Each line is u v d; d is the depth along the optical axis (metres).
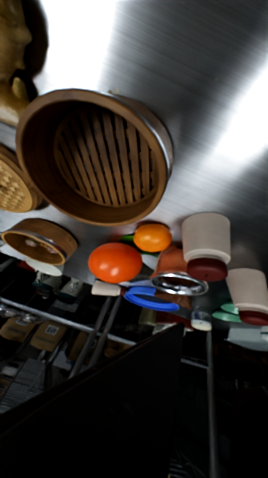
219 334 3.705
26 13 0.115
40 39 0.124
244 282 0.271
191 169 0.174
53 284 1.195
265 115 0.125
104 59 0.124
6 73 0.135
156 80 0.125
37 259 0.407
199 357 3.782
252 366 3.120
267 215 0.194
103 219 0.213
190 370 4.190
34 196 0.251
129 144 0.160
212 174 0.172
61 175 0.215
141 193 0.208
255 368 3.062
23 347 4.301
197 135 0.147
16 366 0.999
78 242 0.383
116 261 0.254
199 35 0.103
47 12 0.112
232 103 0.125
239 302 0.257
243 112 0.127
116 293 0.532
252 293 0.254
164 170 0.126
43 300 7.738
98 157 0.181
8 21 0.107
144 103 0.139
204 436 3.120
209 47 0.106
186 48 0.109
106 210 0.232
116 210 0.229
